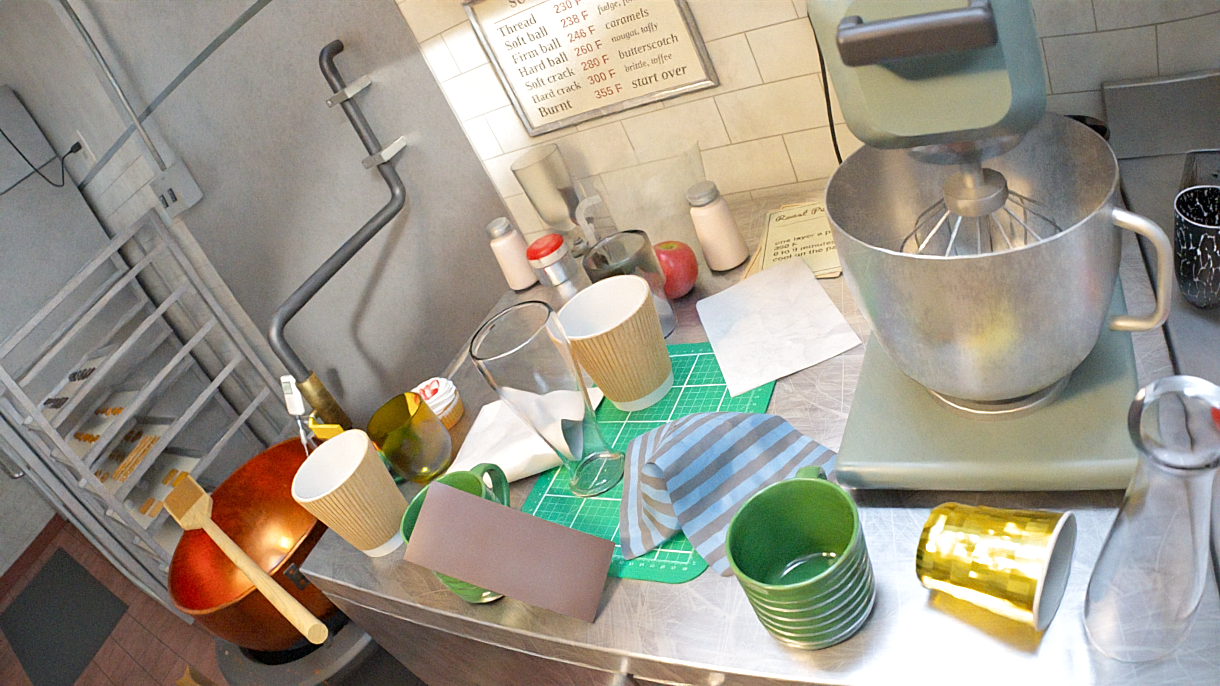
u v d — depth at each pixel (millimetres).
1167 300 345
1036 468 431
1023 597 351
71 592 3002
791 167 954
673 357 783
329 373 1873
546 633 558
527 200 1186
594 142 1055
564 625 558
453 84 1076
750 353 728
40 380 1710
